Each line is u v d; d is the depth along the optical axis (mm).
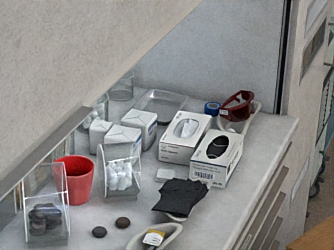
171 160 2348
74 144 2429
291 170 2923
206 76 2664
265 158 2393
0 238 2014
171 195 2122
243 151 2425
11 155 976
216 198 2203
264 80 2597
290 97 2625
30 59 973
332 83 3758
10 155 974
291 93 2628
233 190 2240
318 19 2842
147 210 2144
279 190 2727
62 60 1053
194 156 2255
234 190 2240
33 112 1008
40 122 1030
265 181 2306
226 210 2155
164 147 2336
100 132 2336
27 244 1997
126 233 2053
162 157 2352
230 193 2226
